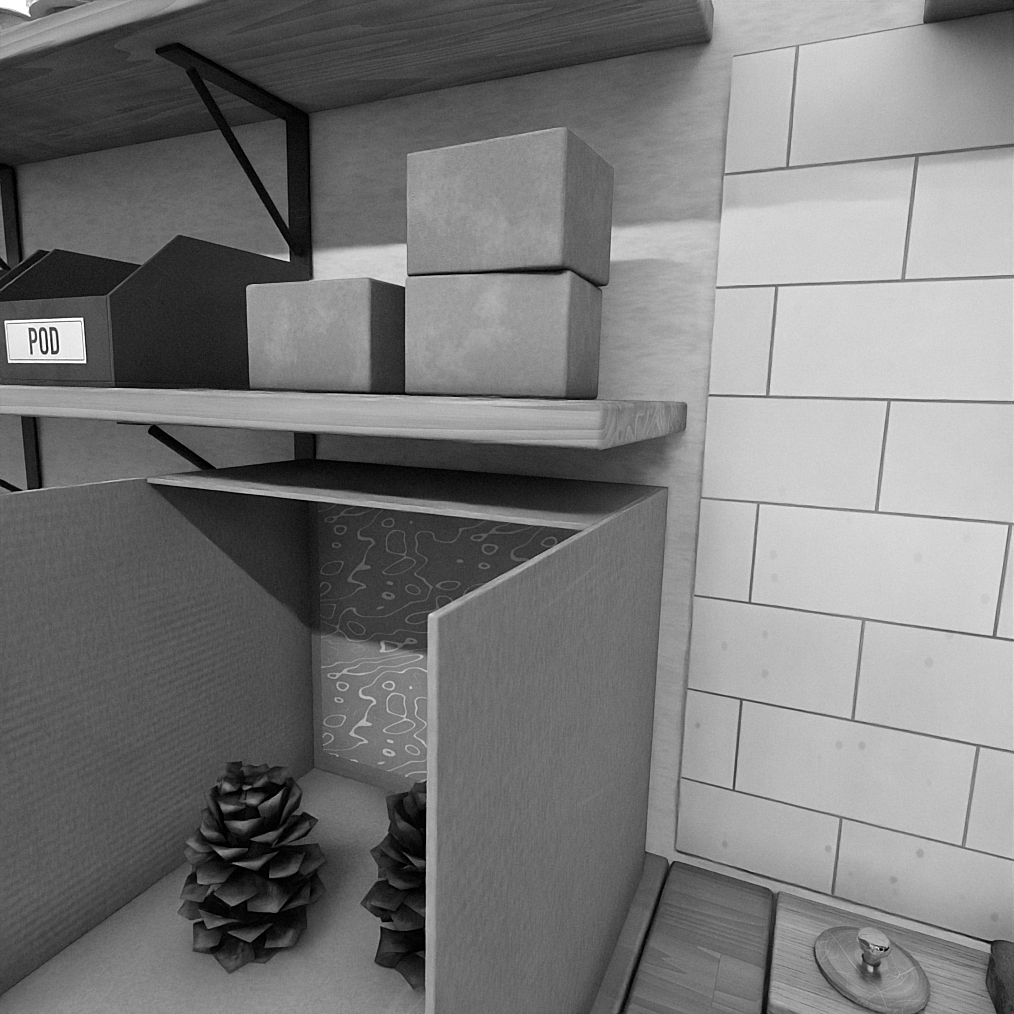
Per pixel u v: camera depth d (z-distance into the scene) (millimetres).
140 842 498
